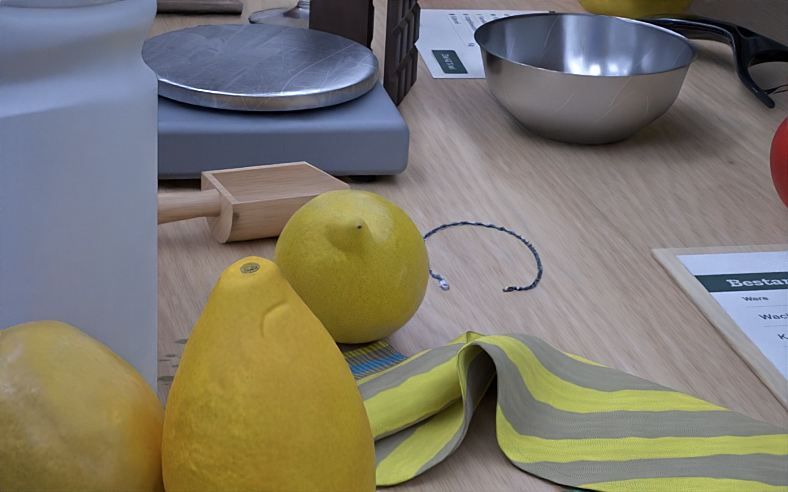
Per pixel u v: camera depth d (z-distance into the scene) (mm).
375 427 621
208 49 909
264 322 508
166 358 689
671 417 661
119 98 583
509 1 1210
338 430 511
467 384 630
